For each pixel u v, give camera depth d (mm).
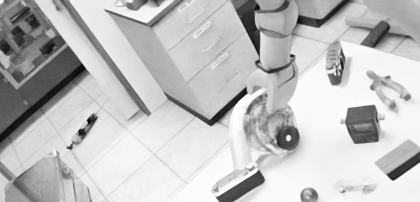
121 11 2551
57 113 4021
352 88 1244
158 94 3179
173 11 2295
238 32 2528
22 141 4006
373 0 712
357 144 1103
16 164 3755
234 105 2782
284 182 1141
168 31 2322
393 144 1047
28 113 4283
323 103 1263
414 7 706
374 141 1075
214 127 2735
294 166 1160
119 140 3176
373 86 1182
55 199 2401
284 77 1019
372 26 2527
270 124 1134
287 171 1161
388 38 2487
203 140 2703
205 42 2449
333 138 1157
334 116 1207
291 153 1196
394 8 703
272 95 1024
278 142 1150
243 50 2587
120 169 2930
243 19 2867
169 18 2299
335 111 1218
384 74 1217
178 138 2842
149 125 3112
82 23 2741
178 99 2952
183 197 1291
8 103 4109
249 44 2592
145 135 3053
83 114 3740
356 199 999
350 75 1284
